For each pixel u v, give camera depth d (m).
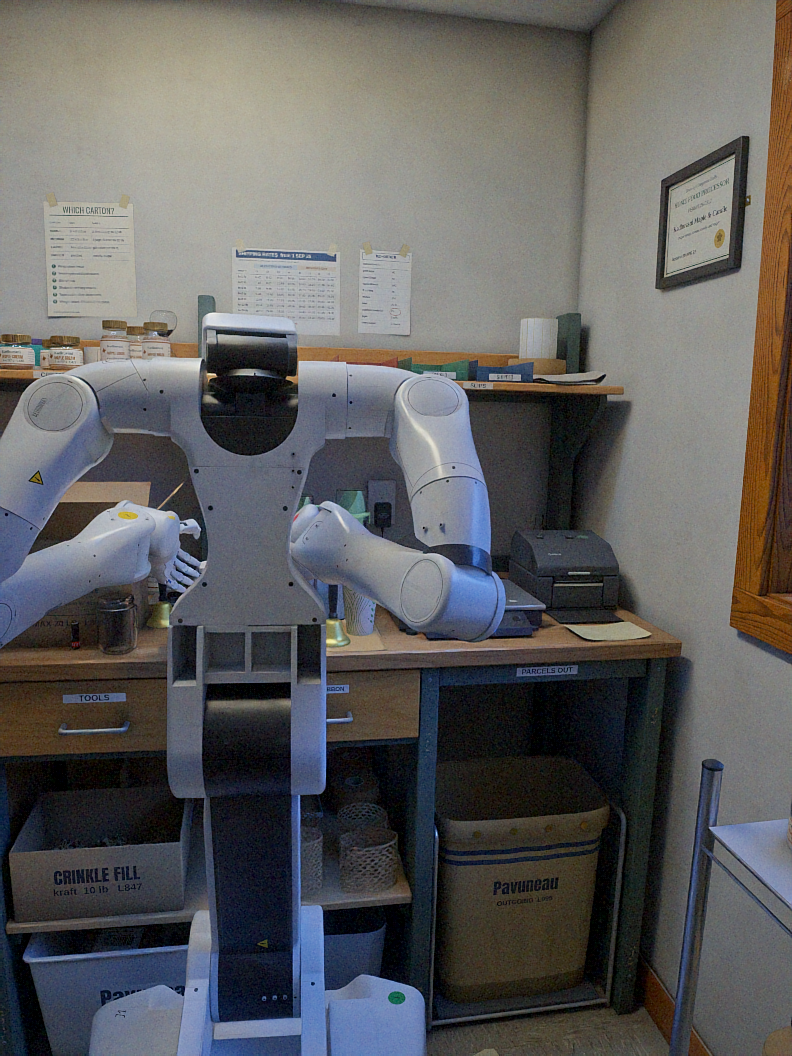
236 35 1.835
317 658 1.063
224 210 1.895
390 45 1.902
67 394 0.908
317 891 1.534
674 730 1.609
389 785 2.216
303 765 0.937
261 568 0.949
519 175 2.011
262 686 0.978
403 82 1.922
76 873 1.416
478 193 1.999
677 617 1.600
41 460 0.872
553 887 1.637
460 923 1.620
